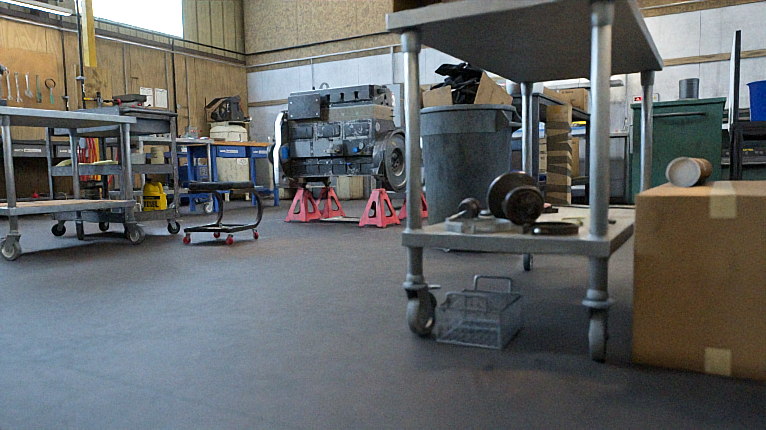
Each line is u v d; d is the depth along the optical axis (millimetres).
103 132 4267
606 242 1280
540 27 1497
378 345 1513
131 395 1207
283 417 1082
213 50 9975
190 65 9293
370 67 9099
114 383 1278
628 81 7225
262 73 10230
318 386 1234
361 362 1382
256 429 1034
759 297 1198
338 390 1209
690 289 1264
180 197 8279
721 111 3760
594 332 1312
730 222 1214
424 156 3217
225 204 8473
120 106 3954
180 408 1134
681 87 6111
